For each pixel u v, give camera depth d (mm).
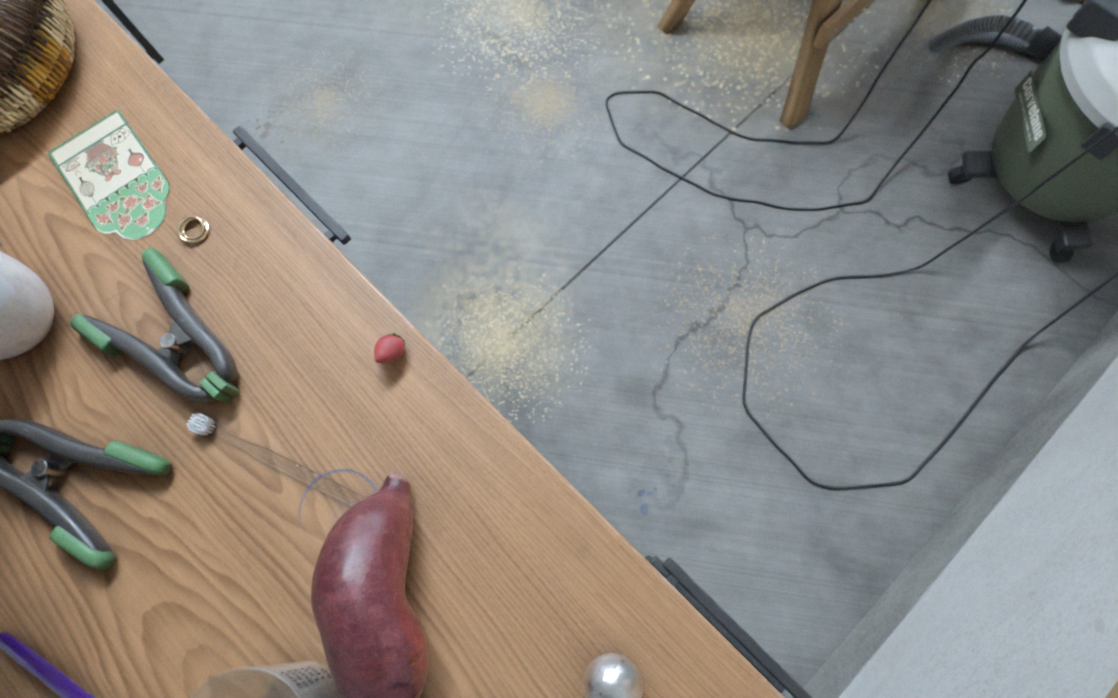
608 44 1752
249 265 618
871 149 1652
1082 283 1546
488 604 533
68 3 707
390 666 454
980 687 873
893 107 1685
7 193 644
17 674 524
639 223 1608
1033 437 1360
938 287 1550
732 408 1481
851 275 1557
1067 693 740
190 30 1794
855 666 1212
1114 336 1423
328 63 1754
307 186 1654
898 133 1664
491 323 1545
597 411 1485
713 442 1461
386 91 1726
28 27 614
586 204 1625
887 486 1428
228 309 606
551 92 1715
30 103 643
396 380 585
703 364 1510
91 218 634
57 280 618
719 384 1497
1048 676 786
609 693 475
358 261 1595
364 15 1795
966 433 1456
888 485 1424
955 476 1431
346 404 580
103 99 672
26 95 633
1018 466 1311
